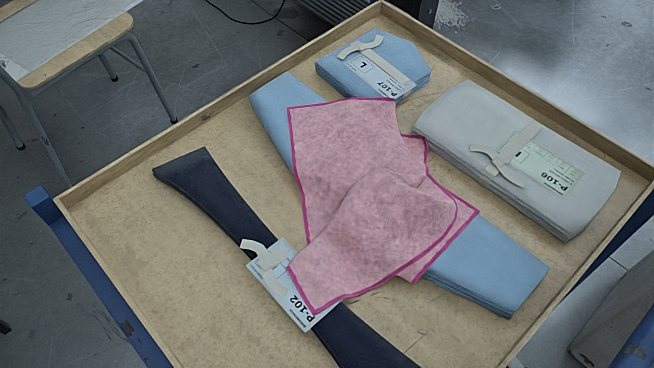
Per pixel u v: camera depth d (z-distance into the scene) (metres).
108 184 0.647
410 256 0.550
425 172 0.624
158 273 0.574
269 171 0.657
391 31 0.821
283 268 0.554
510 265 0.550
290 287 0.541
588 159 0.636
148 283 0.567
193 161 0.644
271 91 0.710
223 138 0.691
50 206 0.612
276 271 0.552
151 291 0.561
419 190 0.600
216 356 0.519
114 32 1.401
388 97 0.700
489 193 0.634
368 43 0.760
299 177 0.626
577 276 0.541
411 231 0.560
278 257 0.560
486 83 0.749
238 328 0.536
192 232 0.605
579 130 0.679
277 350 0.522
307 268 0.545
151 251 0.590
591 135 0.669
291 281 0.545
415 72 0.732
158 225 0.611
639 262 1.356
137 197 0.635
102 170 0.629
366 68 0.734
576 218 0.585
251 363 0.515
